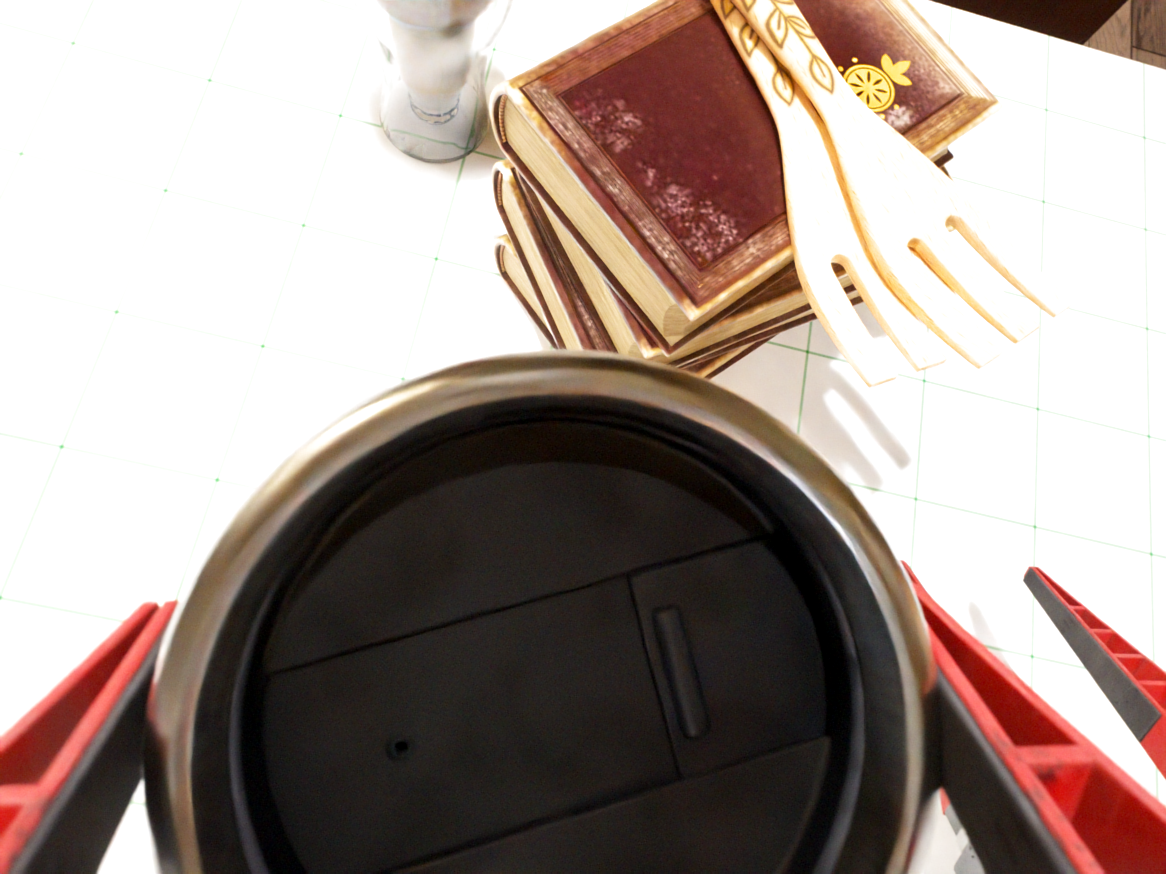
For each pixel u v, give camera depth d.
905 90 0.354
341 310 0.453
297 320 0.447
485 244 0.478
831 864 0.094
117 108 0.463
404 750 0.101
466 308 0.465
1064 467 0.501
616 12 0.539
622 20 0.341
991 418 0.502
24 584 0.390
